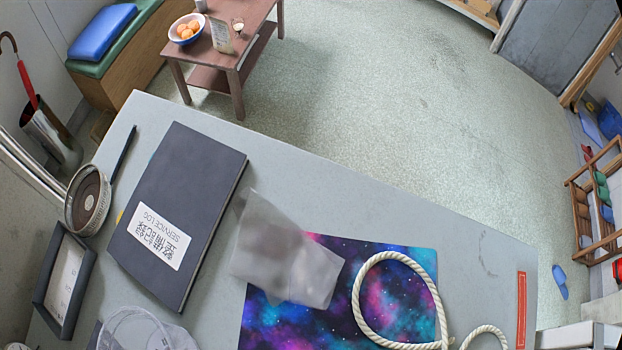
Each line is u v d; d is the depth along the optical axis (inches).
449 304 14.87
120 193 16.96
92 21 43.28
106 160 18.04
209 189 16.79
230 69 42.00
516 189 51.28
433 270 15.77
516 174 53.08
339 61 63.52
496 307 14.59
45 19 32.52
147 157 18.32
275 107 56.56
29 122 31.28
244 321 14.19
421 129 56.28
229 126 19.69
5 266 10.62
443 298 15.05
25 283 12.81
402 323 14.40
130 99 20.73
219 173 17.30
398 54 66.50
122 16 42.86
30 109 34.49
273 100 57.35
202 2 46.66
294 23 69.46
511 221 47.79
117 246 14.67
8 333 10.23
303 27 68.79
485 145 55.92
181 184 16.83
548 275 42.13
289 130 54.26
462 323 14.30
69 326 11.77
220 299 14.67
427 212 17.53
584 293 39.15
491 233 16.94
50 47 36.52
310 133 54.18
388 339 14.00
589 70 51.12
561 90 65.66
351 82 60.70
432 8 80.27
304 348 13.74
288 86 59.21
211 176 17.18
